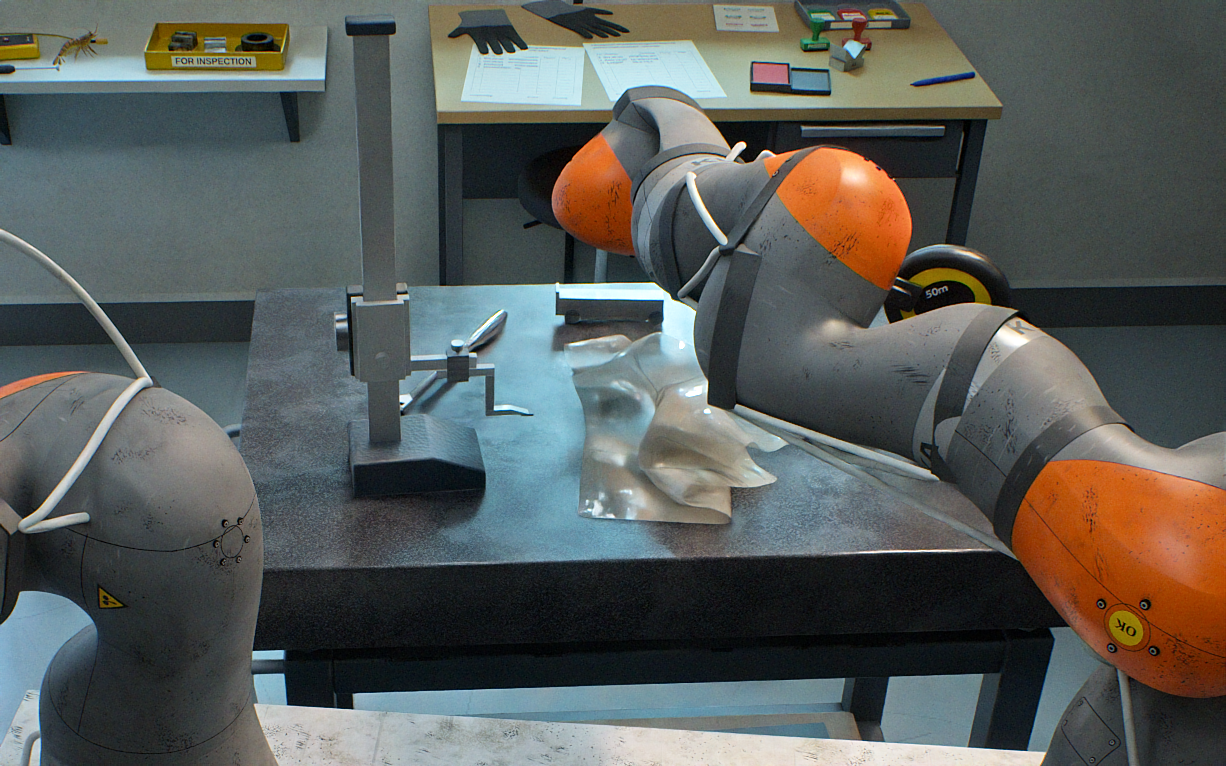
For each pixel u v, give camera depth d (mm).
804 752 1646
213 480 1255
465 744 1646
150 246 3785
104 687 1327
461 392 1965
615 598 1738
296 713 1677
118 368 3828
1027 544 1285
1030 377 1307
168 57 3295
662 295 2089
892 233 1429
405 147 3693
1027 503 1278
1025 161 3813
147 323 3891
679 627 1766
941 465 1360
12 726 1655
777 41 3354
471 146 3652
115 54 3373
